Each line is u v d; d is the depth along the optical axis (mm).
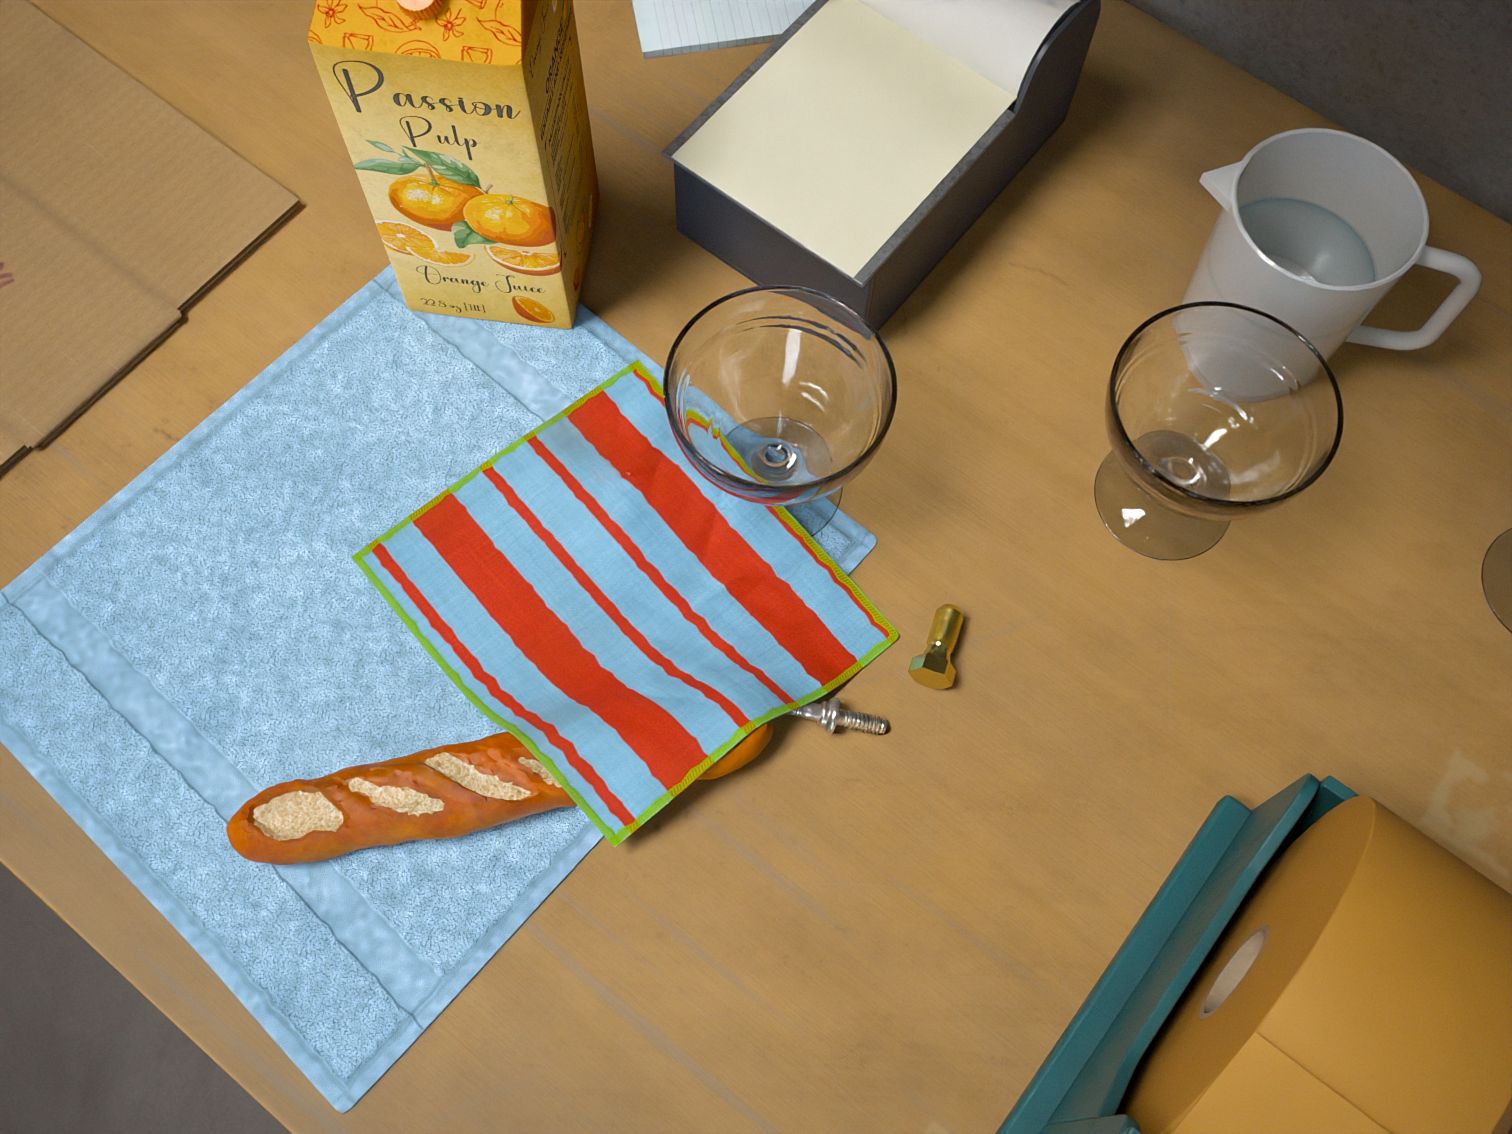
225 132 816
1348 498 740
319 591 707
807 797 674
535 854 659
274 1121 1449
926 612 711
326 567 712
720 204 743
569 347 763
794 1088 624
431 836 645
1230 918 570
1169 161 821
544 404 750
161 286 767
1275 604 717
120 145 802
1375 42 798
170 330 762
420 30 585
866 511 732
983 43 732
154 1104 1453
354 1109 617
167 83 828
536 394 752
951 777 679
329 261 784
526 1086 622
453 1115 617
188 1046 1475
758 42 847
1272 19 830
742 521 717
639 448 735
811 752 682
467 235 697
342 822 640
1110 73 845
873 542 723
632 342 768
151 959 640
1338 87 836
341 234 790
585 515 716
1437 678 703
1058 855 666
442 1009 632
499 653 695
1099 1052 597
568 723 658
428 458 736
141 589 705
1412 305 787
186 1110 1451
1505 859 669
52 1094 1454
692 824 668
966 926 652
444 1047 628
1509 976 466
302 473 731
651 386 754
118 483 729
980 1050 632
